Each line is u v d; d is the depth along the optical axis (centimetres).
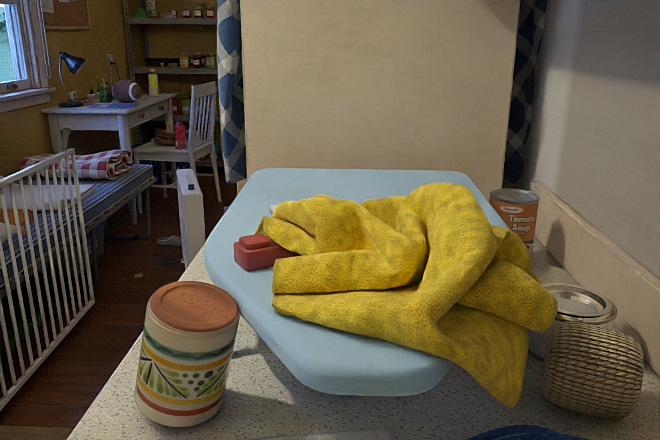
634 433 47.7
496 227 51.8
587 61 77.9
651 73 61.1
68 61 354.4
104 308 262.3
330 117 95.3
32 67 348.2
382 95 93.9
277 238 52.8
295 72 93.3
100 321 250.5
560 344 48.1
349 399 51.9
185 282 48.5
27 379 197.8
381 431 47.2
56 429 182.5
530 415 49.9
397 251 46.2
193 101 367.5
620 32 68.4
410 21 90.2
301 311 42.6
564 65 86.4
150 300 45.4
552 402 51.6
